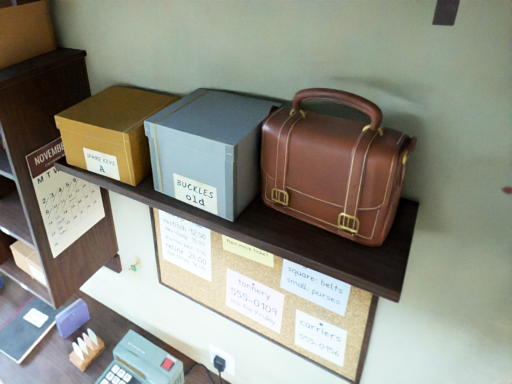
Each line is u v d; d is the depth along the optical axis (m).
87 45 0.987
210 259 1.024
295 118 0.605
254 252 0.920
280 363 1.049
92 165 0.820
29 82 0.890
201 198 0.678
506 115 0.544
